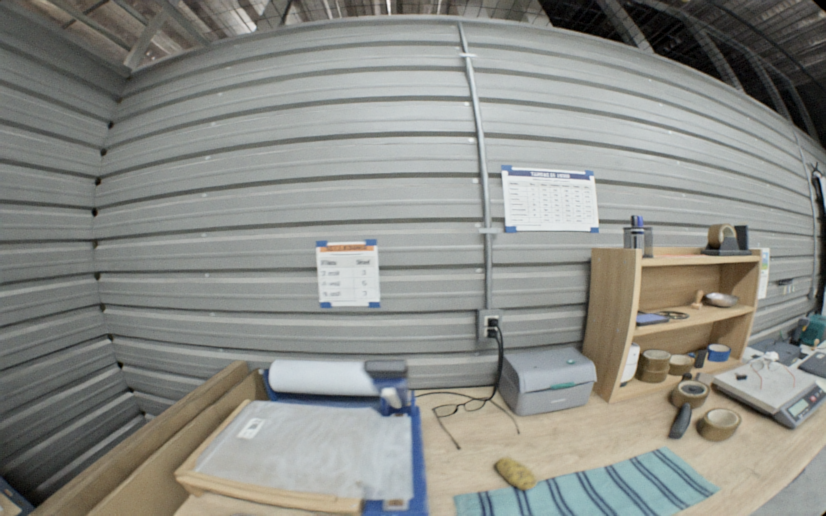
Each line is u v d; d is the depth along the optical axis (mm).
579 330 814
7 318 377
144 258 789
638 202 778
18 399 310
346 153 766
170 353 822
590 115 769
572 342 833
